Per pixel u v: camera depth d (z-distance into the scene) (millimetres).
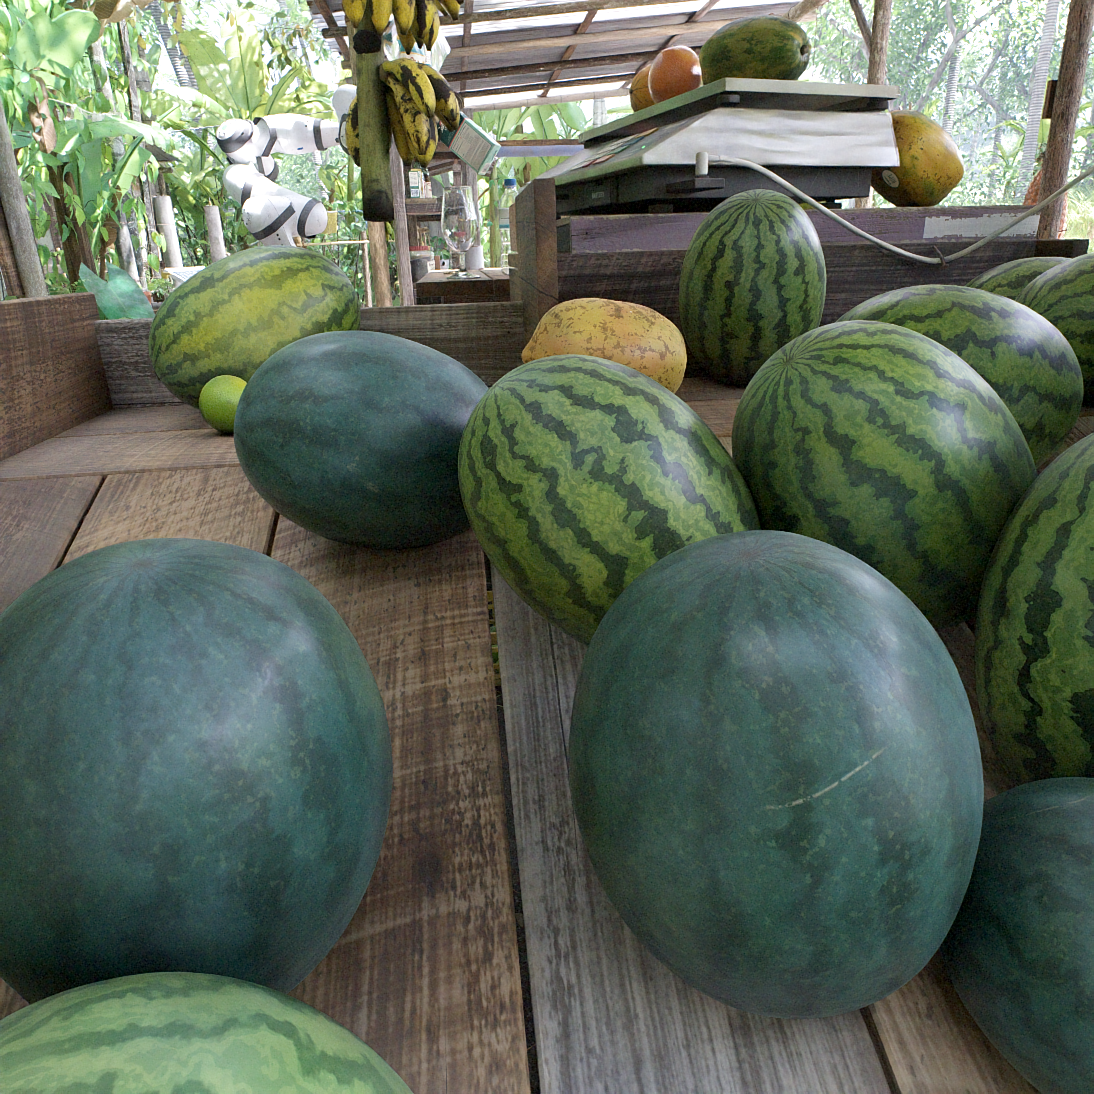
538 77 5865
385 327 858
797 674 212
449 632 471
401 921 341
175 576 229
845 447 360
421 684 440
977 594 400
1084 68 2085
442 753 406
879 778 208
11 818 201
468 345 876
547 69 5228
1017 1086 294
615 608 263
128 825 202
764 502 402
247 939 228
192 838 208
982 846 277
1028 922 251
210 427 739
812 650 214
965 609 410
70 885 202
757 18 883
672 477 356
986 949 261
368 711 262
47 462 629
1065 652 309
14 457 651
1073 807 267
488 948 332
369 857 270
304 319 715
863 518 369
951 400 357
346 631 275
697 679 220
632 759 230
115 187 5231
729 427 663
